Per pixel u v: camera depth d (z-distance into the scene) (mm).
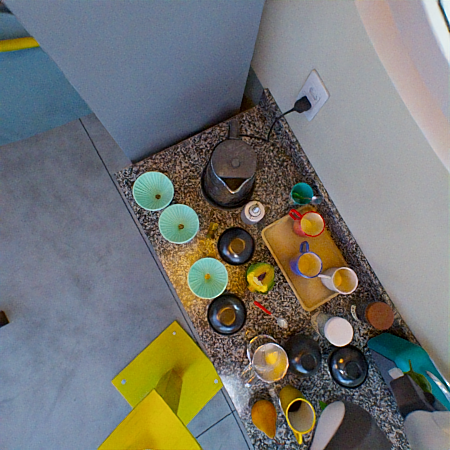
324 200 864
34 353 1589
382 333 903
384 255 759
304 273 890
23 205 1674
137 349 1631
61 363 1593
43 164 1711
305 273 887
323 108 692
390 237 699
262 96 905
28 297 1618
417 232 612
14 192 1679
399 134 534
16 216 1663
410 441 502
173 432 986
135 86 613
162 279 1689
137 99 656
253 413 799
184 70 646
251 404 845
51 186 1699
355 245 847
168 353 1631
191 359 1638
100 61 515
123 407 1592
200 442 1605
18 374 1575
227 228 901
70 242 1670
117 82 577
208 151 926
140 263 1689
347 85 590
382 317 782
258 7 595
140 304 1662
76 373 1593
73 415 1572
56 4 422
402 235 658
